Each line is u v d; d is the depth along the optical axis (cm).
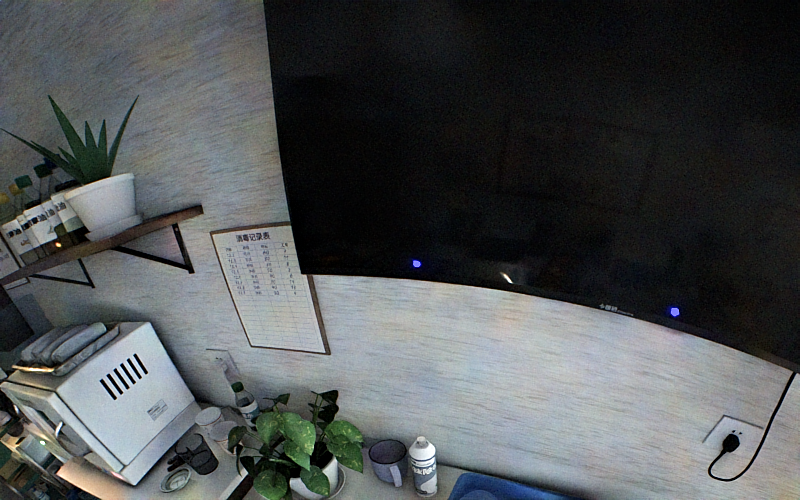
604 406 64.9
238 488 81.1
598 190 29.1
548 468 85.0
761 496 72.7
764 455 62.7
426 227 37.4
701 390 55.5
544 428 74.1
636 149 23.7
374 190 33.3
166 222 35.4
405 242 39.8
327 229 38.9
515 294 49.8
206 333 68.9
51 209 26.6
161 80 16.7
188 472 75.8
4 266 46.0
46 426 60.3
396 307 56.2
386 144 27.4
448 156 28.4
